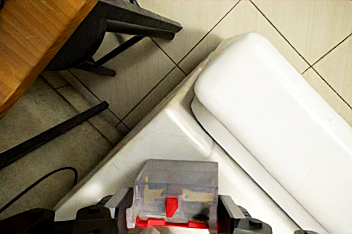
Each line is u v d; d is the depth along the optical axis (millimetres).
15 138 712
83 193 170
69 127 796
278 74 137
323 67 909
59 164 755
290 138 144
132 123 1073
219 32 930
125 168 160
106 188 166
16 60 263
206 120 163
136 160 158
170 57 980
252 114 144
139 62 1003
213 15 919
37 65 266
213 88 144
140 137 155
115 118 1080
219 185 154
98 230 74
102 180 165
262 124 144
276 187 165
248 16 903
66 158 789
